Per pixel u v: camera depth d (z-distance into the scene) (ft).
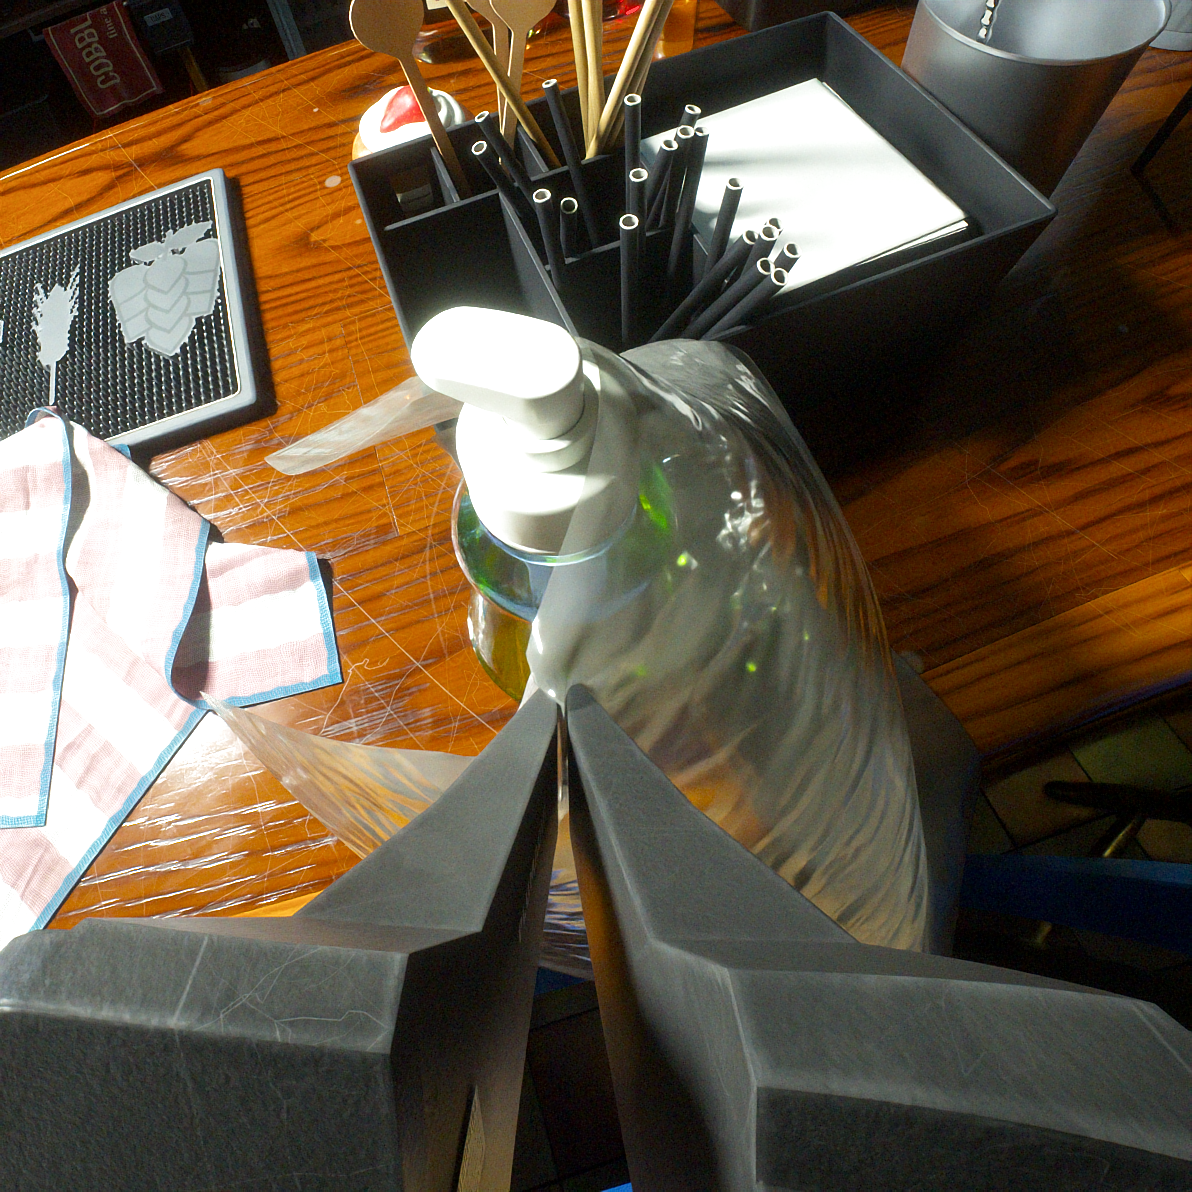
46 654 1.158
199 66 6.532
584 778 0.284
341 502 1.229
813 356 1.000
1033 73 0.933
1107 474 1.009
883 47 1.607
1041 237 1.254
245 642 1.116
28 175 1.940
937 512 1.033
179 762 1.037
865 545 1.030
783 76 1.246
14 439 1.298
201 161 1.812
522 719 0.328
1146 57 1.448
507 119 1.161
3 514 1.265
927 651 0.935
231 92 1.959
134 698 1.098
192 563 1.178
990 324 1.181
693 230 0.993
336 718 1.037
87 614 1.189
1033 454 1.048
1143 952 3.014
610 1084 3.086
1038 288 1.199
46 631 1.181
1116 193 1.275
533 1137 3.034
